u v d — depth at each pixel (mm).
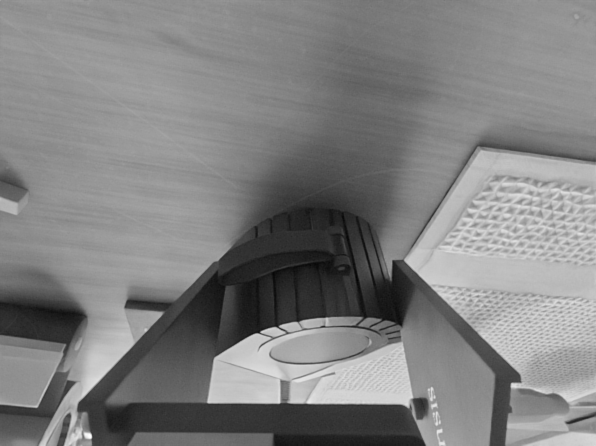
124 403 59
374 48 96
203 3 88
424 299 95
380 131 115
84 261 169
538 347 242
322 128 115
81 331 203
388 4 88
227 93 105
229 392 324
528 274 173
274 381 301
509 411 65
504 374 59
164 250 163
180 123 113
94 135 116
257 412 58
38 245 160
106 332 228
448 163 125
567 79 102
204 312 105
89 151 121
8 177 130
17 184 132
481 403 64
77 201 139
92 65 99
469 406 69
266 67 100
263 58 98
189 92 105
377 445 53
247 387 313
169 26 91
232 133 116
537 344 238
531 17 90
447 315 82
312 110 110
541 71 101
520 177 126
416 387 103
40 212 144
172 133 116
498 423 60
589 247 157
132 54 97
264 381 301
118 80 102
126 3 87
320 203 140
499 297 191
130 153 122
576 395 326
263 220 148
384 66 99
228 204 141
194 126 114
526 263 166
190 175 129
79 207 142
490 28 92
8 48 95
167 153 122
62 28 92
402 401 338
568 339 232
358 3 88
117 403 57
